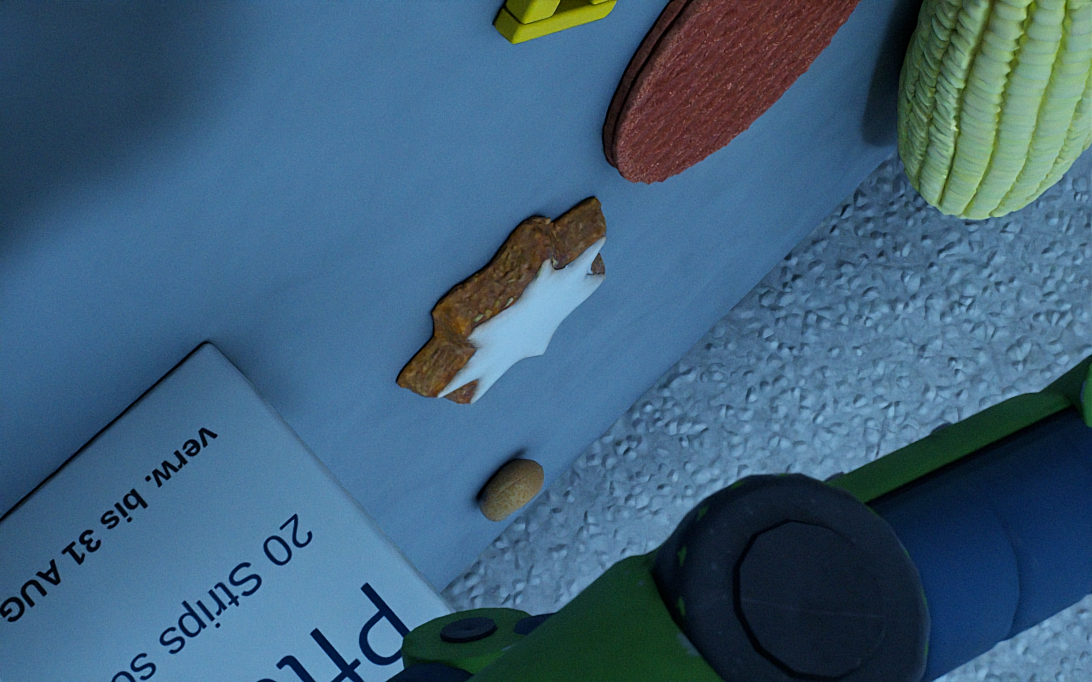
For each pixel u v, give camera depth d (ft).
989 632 0.474
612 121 1.230
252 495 1.014
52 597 1.010
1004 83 1.460
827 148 1.701
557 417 1.724
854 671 0.432
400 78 0.977
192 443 1.026
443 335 1.301
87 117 0.795
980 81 1.469
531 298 1.299
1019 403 0.504
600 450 1.986
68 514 1.022
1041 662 1.851
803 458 1.939
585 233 1.318
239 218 0.965
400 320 1.243
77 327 0.927
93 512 1.021
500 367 1.366
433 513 1.663
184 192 0.903
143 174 0.863
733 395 1.967
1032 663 1.853
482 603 1.982
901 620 0.443
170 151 0.865
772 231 1.784
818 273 1.972
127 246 0.902
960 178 1.608
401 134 1.029
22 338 0.896
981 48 1.437
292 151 0.951
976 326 1.926
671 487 1.962
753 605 0.430
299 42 0.875
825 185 1.798
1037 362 1.906
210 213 0.938
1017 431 0.492
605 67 1.170
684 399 1.977
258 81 0.875
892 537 0.453
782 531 0.441
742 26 1.234
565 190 1.285
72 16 0.735
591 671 0.408
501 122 1.117
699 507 0.443
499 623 0.613
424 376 1.314
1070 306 1.910
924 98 1.557
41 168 0.799
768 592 0.432
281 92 0.898
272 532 1.007
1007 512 0.473
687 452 1.966
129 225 0.889
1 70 0.728
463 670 0.588
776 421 1.952
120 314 0.950
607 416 1.861
